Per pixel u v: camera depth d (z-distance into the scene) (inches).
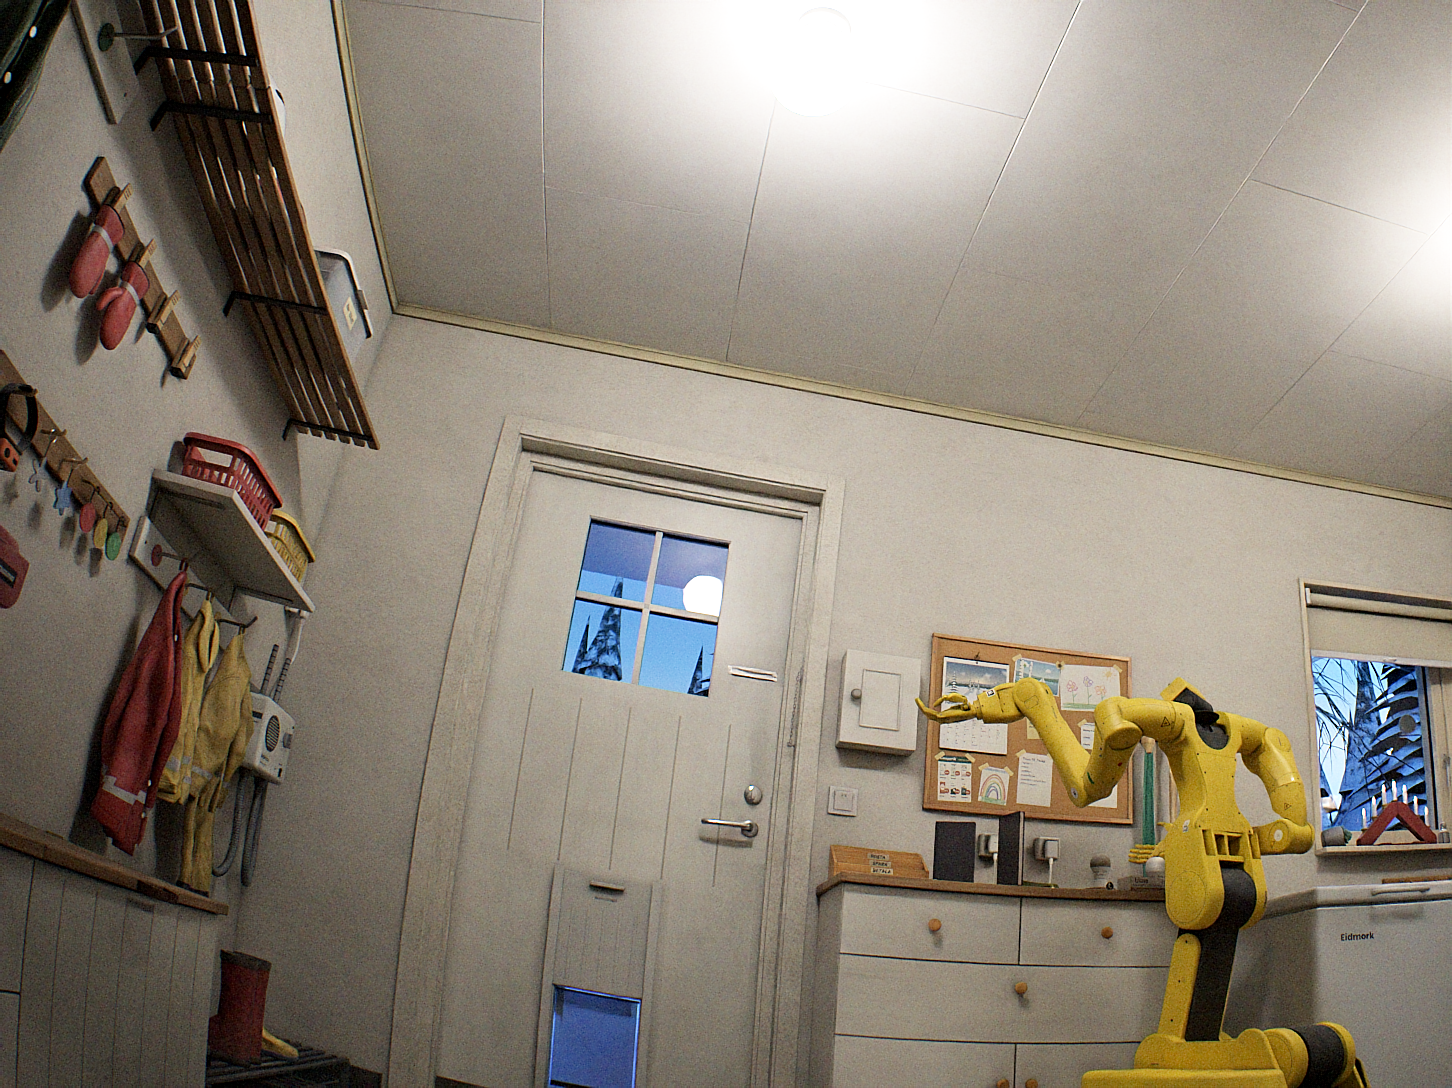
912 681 123.12
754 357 139.08
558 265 123.85
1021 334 132.80
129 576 66.05
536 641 119.48
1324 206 110.75
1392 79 95.03
